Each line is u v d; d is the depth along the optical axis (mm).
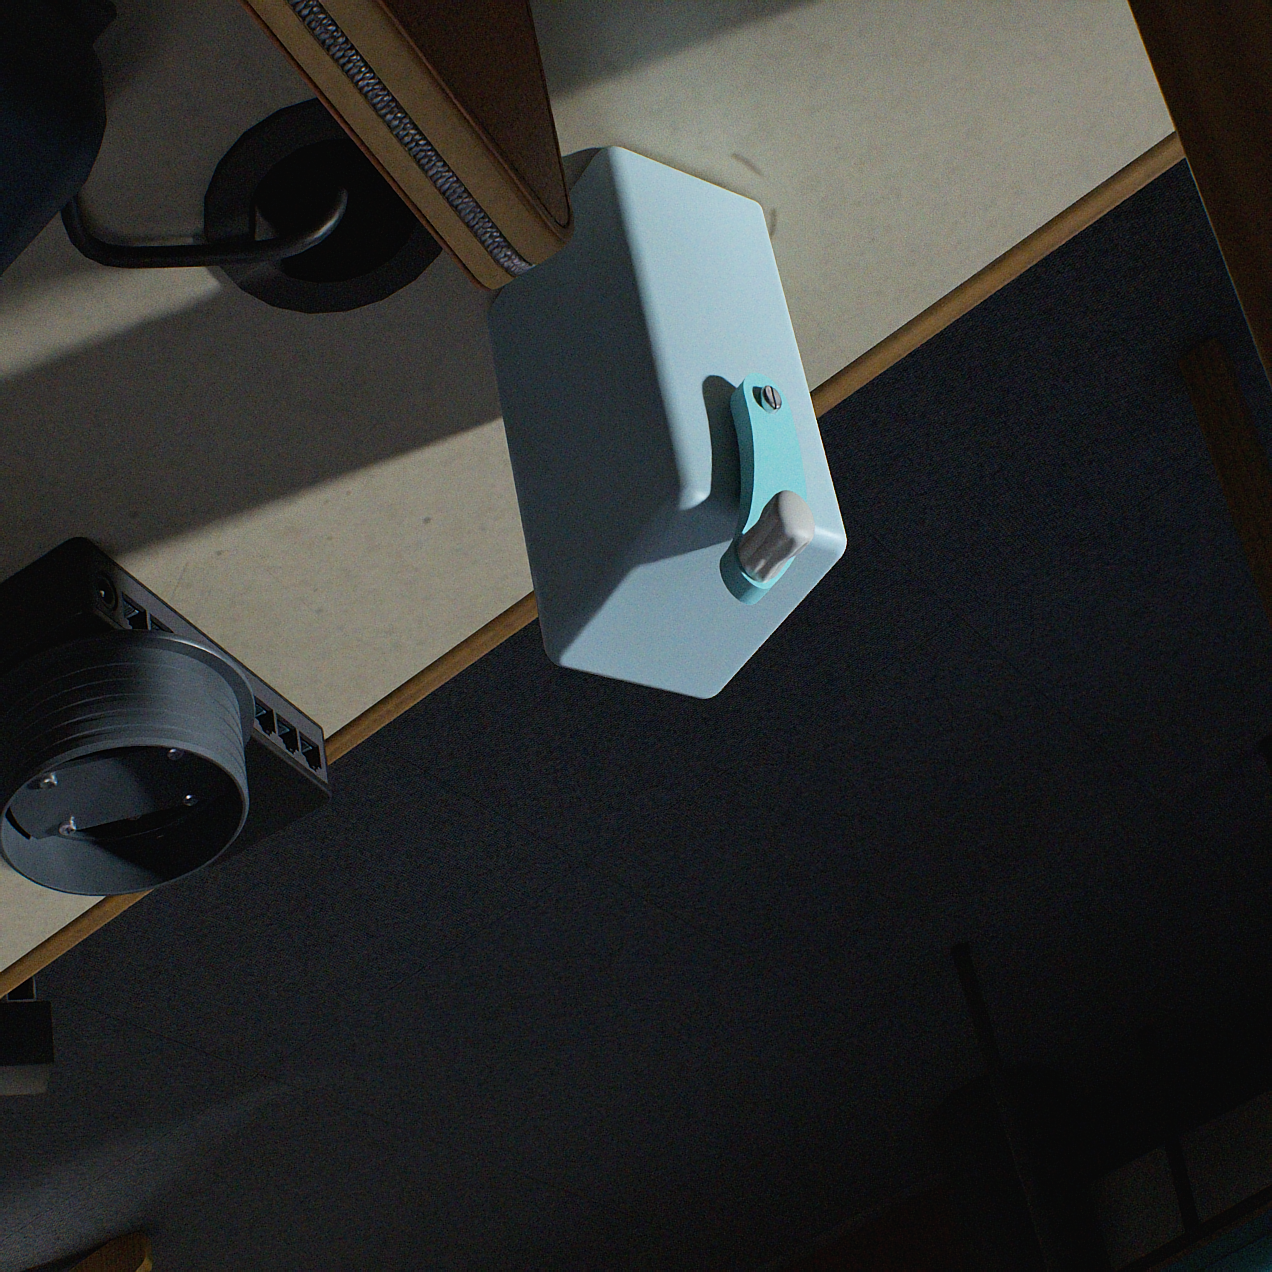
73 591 686
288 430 681
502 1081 2899
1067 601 2363
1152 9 419
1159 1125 3324
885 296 700
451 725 2267
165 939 2445
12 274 609
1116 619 2412
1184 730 2629
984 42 629
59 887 730
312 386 670
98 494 683
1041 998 3099
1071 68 645
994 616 2352
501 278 492
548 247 489
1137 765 2666
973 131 655
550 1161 3121
